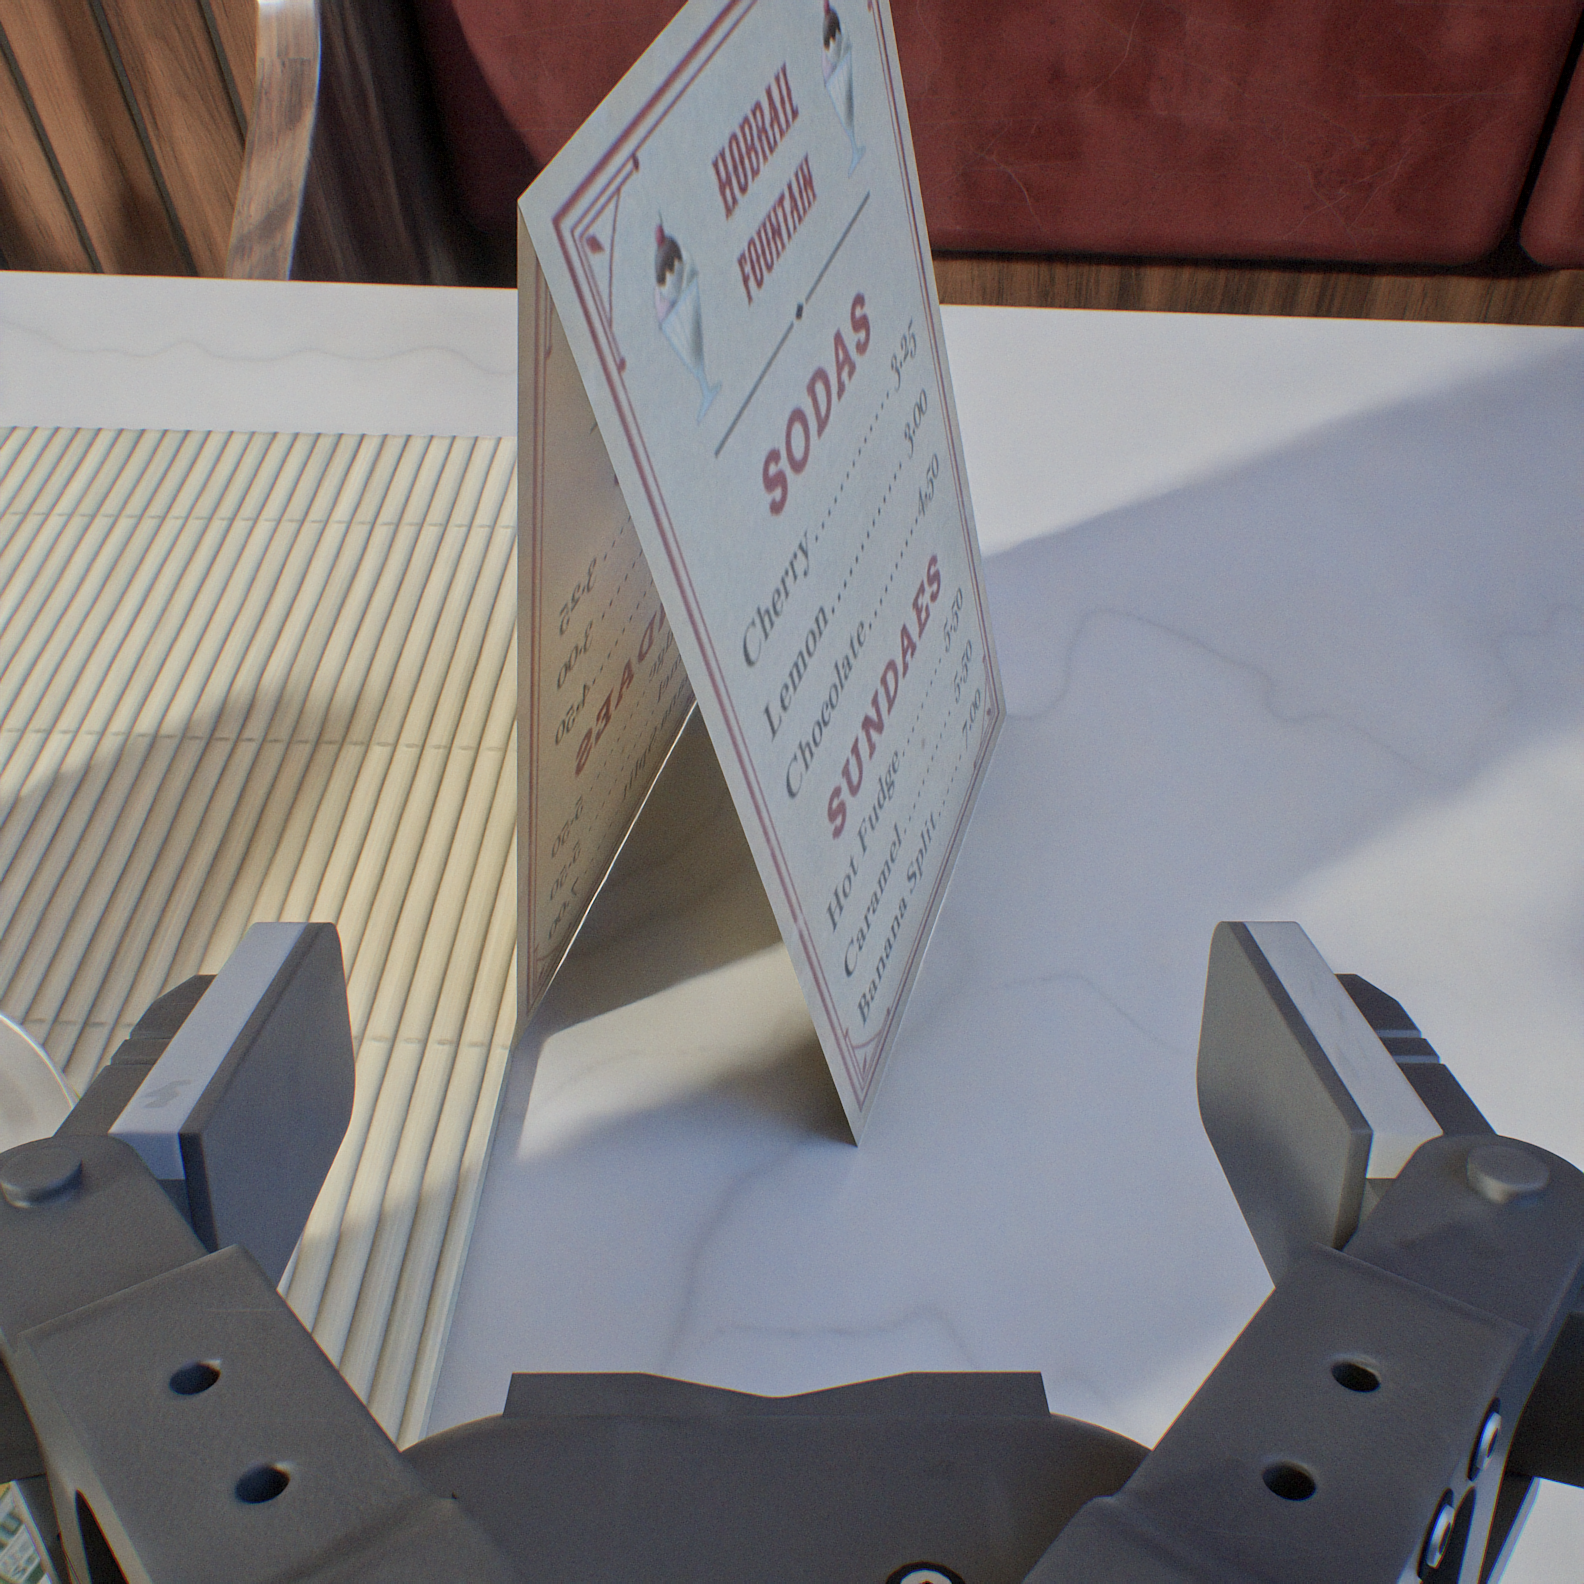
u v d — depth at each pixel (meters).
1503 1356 0.083
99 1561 0.086
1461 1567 0.086
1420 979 0.280
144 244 0.987
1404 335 0.408
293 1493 0.074
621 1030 0.280
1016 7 0.683
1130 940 0.288
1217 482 0.372
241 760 0.322
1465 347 0.403
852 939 0.250
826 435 0.219
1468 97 0.688
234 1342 0.083
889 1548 0.078
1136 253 0.772
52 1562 0.100
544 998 0.285
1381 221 0.736
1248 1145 0.137
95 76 0.905
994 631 0.343
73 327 0.437
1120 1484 0.082
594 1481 0.082
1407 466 0.373
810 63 0.202
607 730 0.259
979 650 0.302
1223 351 0.407
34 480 0.386
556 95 0.741
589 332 0.158
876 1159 0.262
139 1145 0.112
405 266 0.774
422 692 0.333
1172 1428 0.078
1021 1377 0.091
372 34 0.715
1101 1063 0.272
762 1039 0.278
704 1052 0.277
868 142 0.223
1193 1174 0.258
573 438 0.185
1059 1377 0.237
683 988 0.286
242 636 0.347
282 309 0.438
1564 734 0.316
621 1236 0.255
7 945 0.294
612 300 0.161
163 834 0.310
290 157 0.659
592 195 0.156
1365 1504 0.073
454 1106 0.268
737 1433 0.085
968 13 0.688
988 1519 0.080
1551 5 0.655
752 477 0.198
